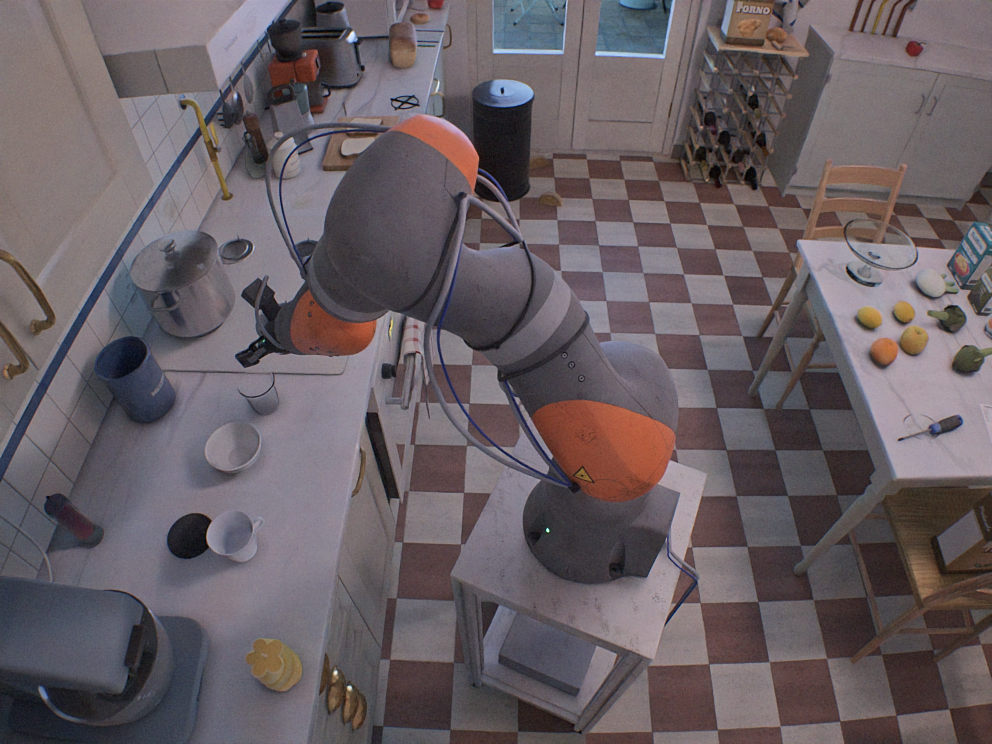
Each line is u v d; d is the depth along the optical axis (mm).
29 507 1084
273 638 1041
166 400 1333
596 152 3665
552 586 1081
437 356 2648
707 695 1782
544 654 1642
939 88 2782
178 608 1069
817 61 2896
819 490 2222
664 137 3589
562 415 761
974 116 2870
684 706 1764
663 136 3572
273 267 1644
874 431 1581
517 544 1132
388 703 1781
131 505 1201
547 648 1652
